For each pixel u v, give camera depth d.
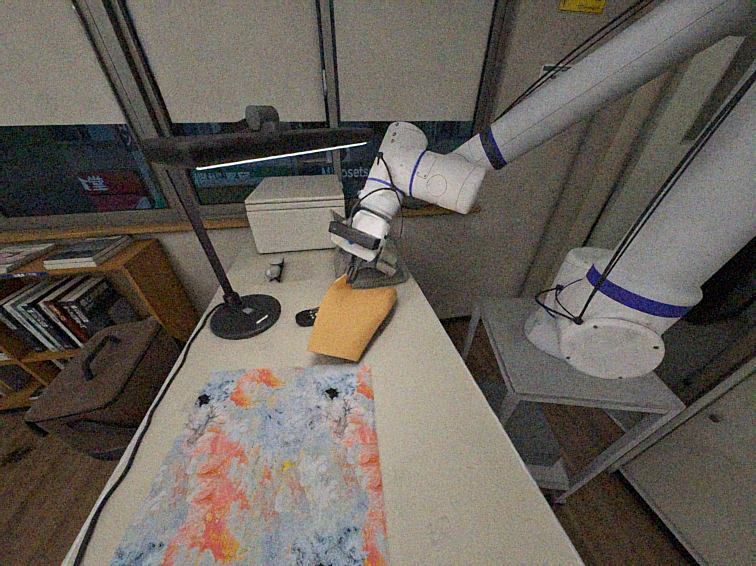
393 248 0.986
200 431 0.412
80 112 0.975
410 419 0.429
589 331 0.484
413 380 0.493
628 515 1.017
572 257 0.640
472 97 1.187
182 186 0.496
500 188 1.413
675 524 0.927
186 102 1.038
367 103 1.127
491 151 0.560
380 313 0.588
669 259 0.395
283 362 0.530
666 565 0.900
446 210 1.398
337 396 0.464
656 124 1.146
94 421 0.579
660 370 1.601
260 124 0.304
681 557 0.916
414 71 1.092
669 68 0.411
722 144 0.330
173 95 1.019
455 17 1.016
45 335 1.177
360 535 0.309
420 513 0.327
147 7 0.877
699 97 1.118
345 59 1.029
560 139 1.316
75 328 1.173
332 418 0.430
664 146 1.221
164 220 1.251
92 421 0.577
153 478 0.359
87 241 1.103
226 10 0.915
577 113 0.475
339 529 0.313
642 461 1.015
